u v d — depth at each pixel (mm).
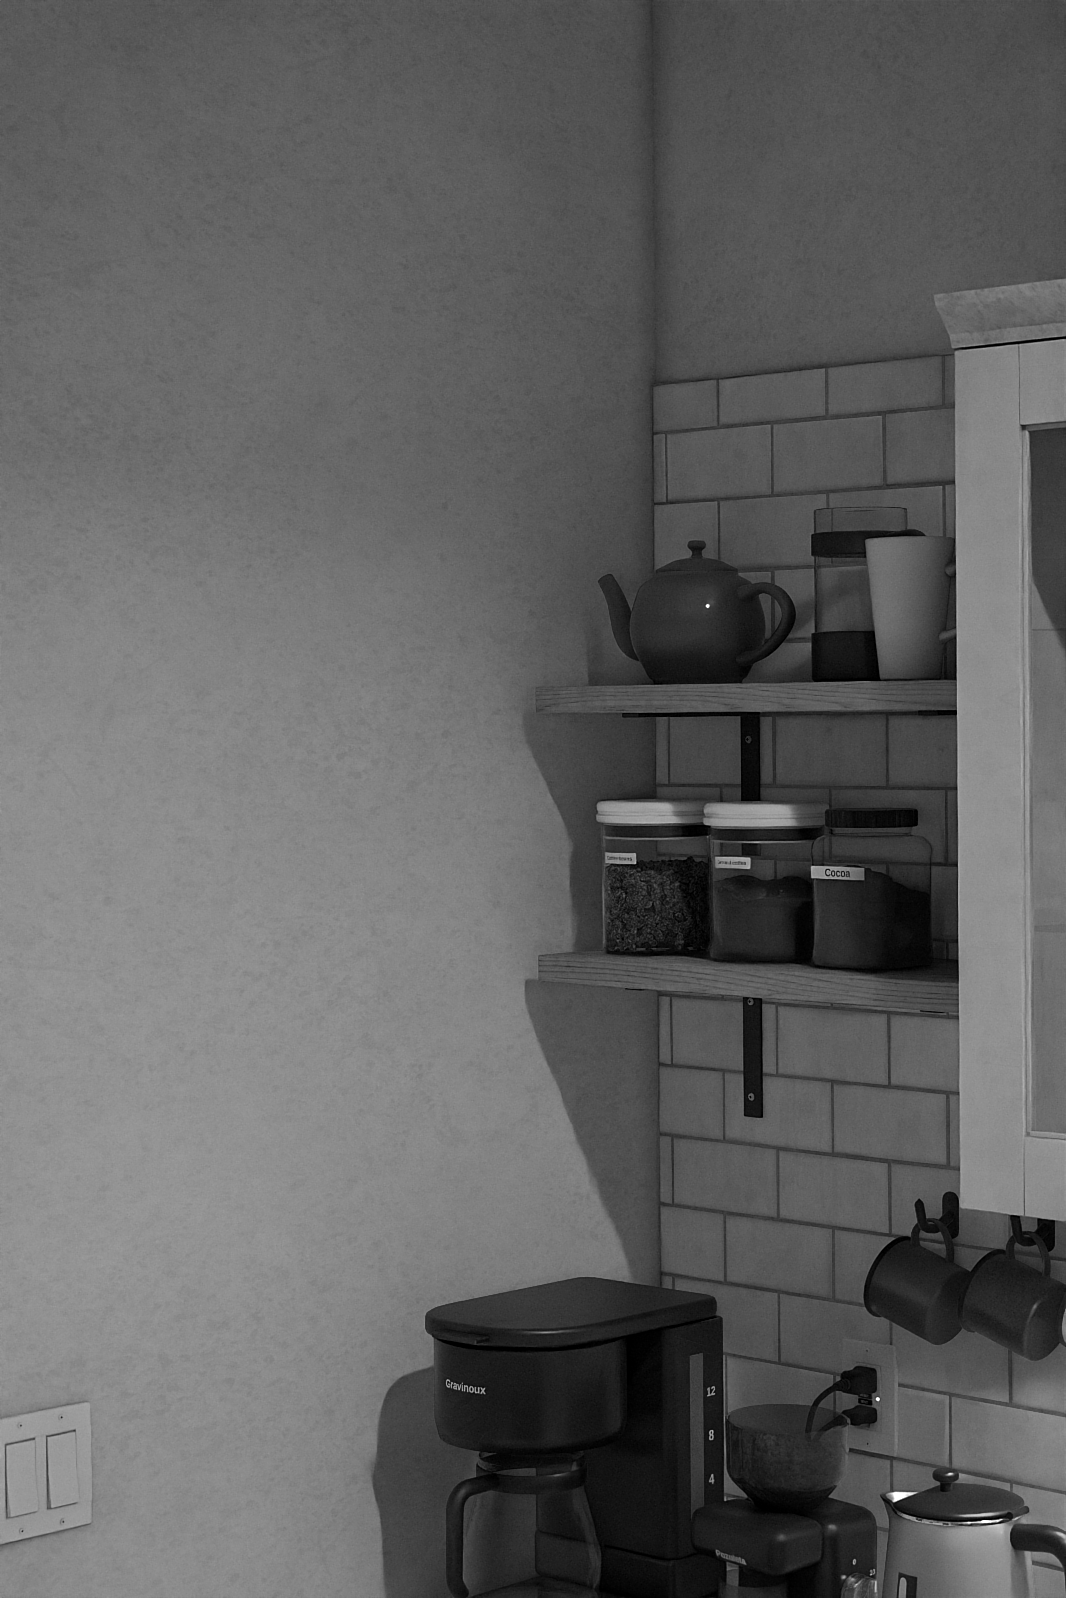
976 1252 3237
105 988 3003
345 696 3210
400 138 3253
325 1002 3196
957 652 2831
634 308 3500
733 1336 3472
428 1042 3296
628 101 3489
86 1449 2986
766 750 3417
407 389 3264
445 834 3310
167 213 3043
